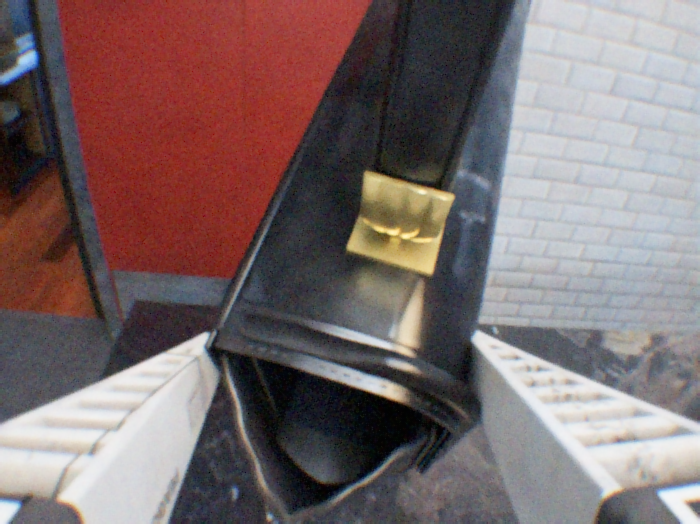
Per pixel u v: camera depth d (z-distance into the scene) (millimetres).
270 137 1128
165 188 1197
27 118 2261
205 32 969
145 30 957
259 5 943
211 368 123
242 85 1046
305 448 259
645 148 1391
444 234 126
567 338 833
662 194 1499
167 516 86
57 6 949
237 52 1000
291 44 996
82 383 1498
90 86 1022
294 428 264
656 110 1313
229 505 527
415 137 86
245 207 1245
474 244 132
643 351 827
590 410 82
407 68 74
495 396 104
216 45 988
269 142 1136
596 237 1601
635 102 1297
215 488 542
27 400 1407
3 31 2079
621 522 53
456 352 117
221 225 1276
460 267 125
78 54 975
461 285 124
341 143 139
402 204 101
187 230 1280
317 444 260
